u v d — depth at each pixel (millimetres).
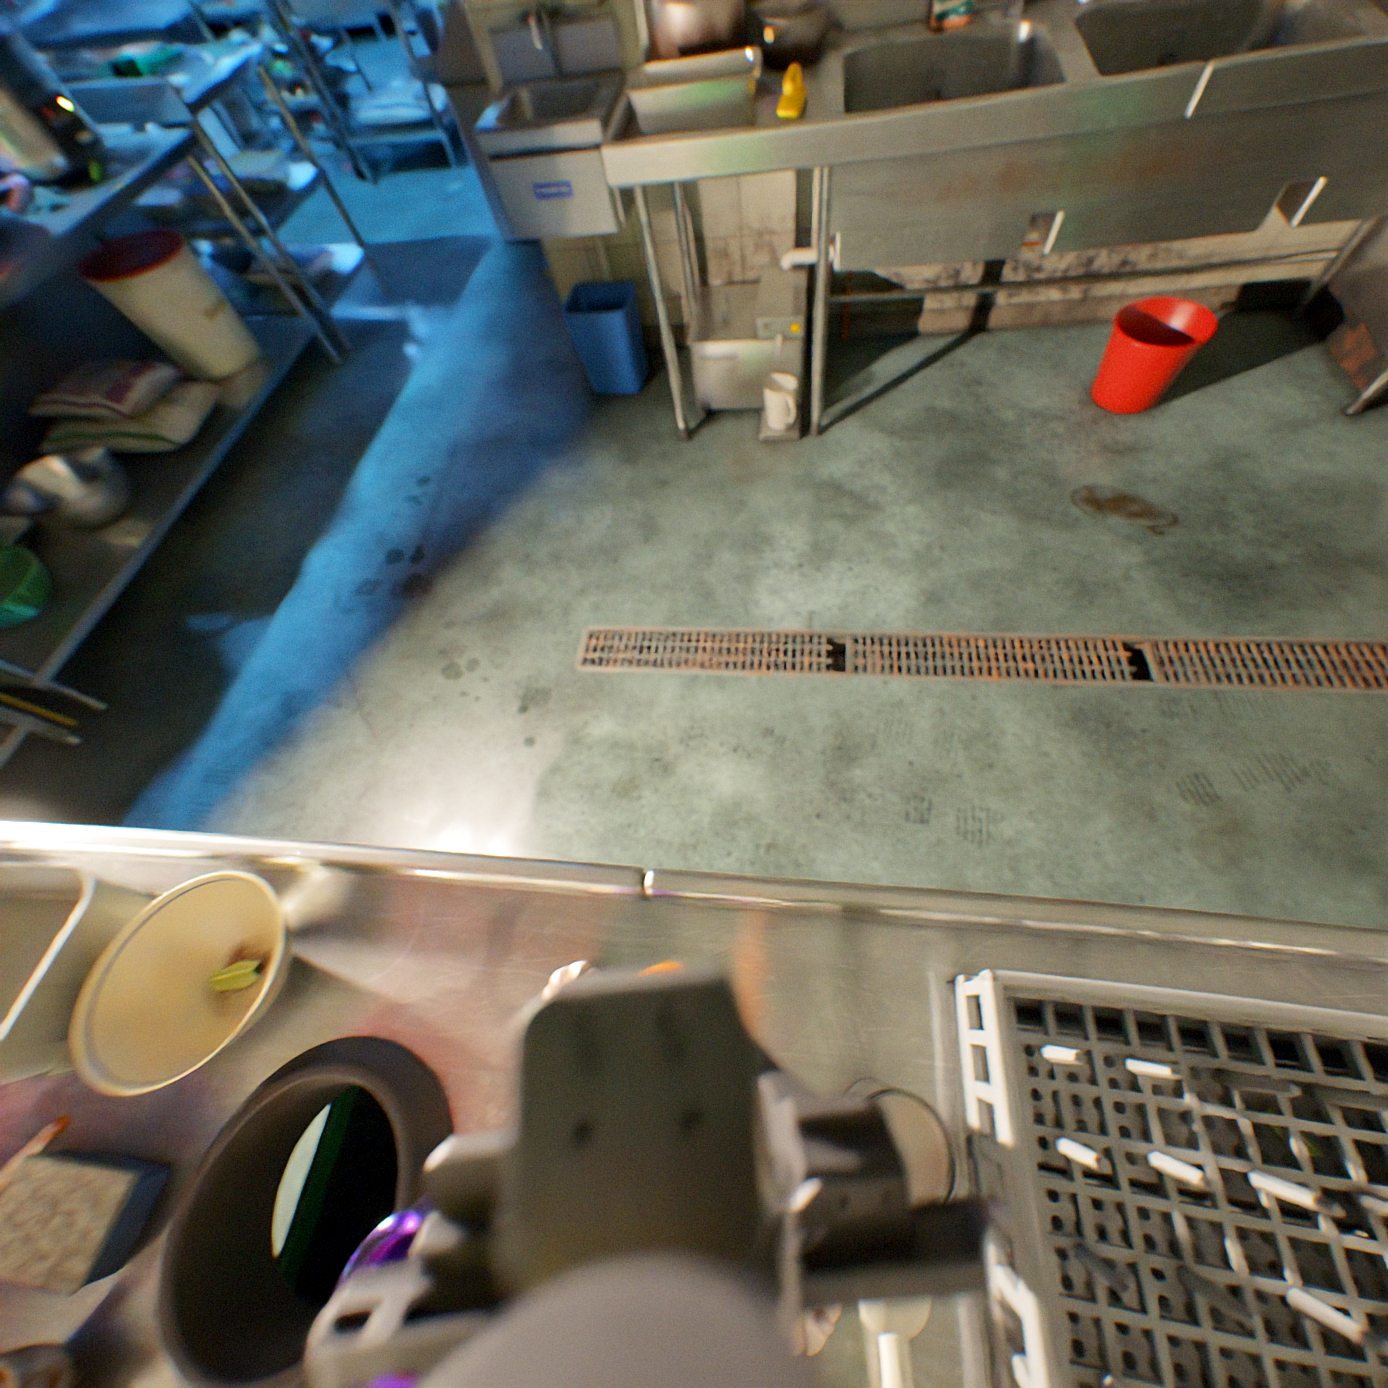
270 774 1717
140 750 1812
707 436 2237
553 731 1680
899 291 2201
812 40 1583
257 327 2641
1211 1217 421
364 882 622
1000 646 1654
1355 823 1334
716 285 2320
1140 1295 412
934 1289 156
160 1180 510
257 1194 529
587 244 2238
